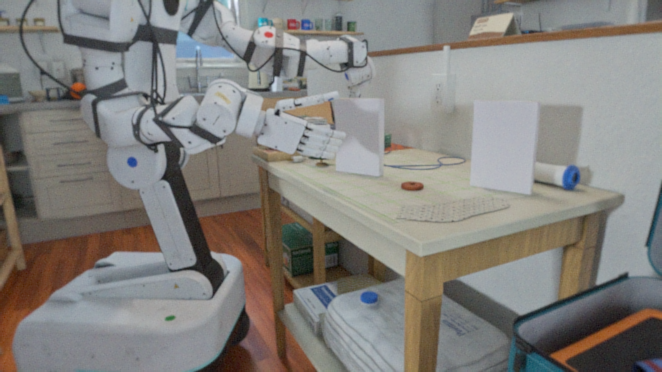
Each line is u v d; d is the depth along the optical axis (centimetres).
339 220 94.3
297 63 132.7
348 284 157.5
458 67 125.2
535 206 79.0
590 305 67.1
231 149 315.9
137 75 112.9
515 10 348.6
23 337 112.5
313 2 378.1
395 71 153.6
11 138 296.7
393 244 75.8
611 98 86.6
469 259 73.3
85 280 137.5
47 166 264.3
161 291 124.4
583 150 93.8
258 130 85.7
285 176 113.1
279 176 117.5
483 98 118.2
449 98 127.4
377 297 118.3
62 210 272.8
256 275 223.5
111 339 110.7
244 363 153.4
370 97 171.1
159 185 120.4
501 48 110.3
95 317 114.7
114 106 98.4
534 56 101.8
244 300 148.9
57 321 112.7
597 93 89.1
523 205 79.8
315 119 174.1
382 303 117.6
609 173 89.1
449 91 126.9
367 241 84.2
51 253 256.0
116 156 113.4
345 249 209.6
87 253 255.5
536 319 60.9
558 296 95.0
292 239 208.8
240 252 253.8
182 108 83.9
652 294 71.6
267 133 87.5
